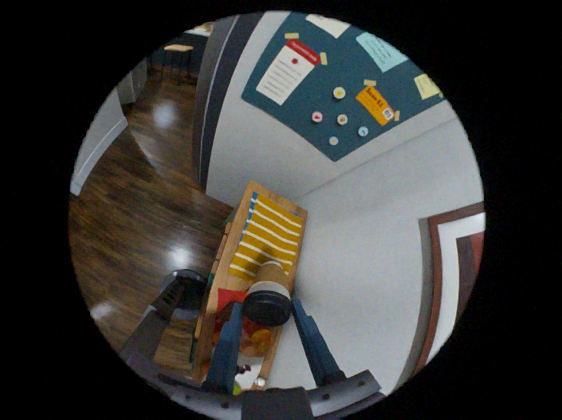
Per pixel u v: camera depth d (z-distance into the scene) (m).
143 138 0.964
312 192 0.836
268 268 0.208
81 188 0.490
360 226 0.456
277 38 0.174
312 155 0.587
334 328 0.359
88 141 0.385
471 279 0.084
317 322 0.427
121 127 0.755
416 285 0.217
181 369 0.669
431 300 0.164
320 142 0.504
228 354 0.078
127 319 0.588
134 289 0.725
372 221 0.417
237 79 0.318
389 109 0.273
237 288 0.482
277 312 0.144
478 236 0.092
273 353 0.468
